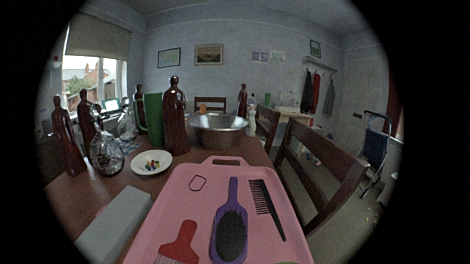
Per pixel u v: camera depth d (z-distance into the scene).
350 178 0.124
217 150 0.483
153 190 0.255
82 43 0.524
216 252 0.120
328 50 1.422
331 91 1.591
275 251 0.117
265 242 0.138
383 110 0.623
